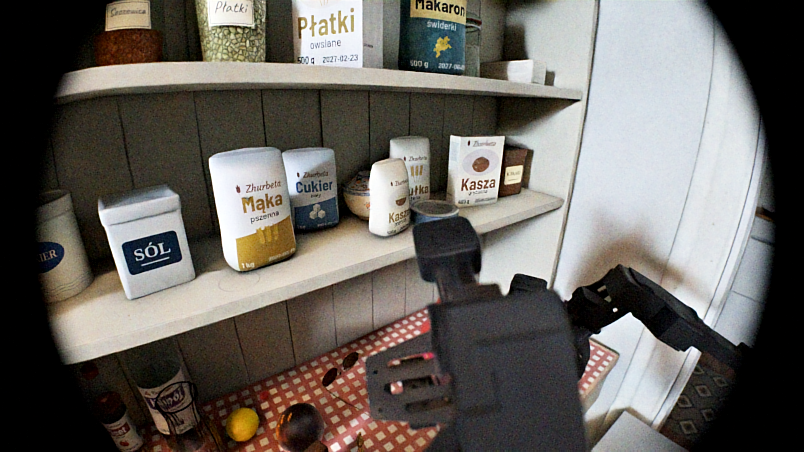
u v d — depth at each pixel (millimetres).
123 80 267
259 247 457
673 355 729
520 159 854
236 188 419
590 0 700
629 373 818
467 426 106
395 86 453
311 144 662
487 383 112
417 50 544
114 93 357
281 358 766
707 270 646
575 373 108
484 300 121
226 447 579
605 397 915
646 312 366
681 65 622
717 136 577
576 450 102
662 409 758
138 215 368
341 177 725
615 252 831
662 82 663
